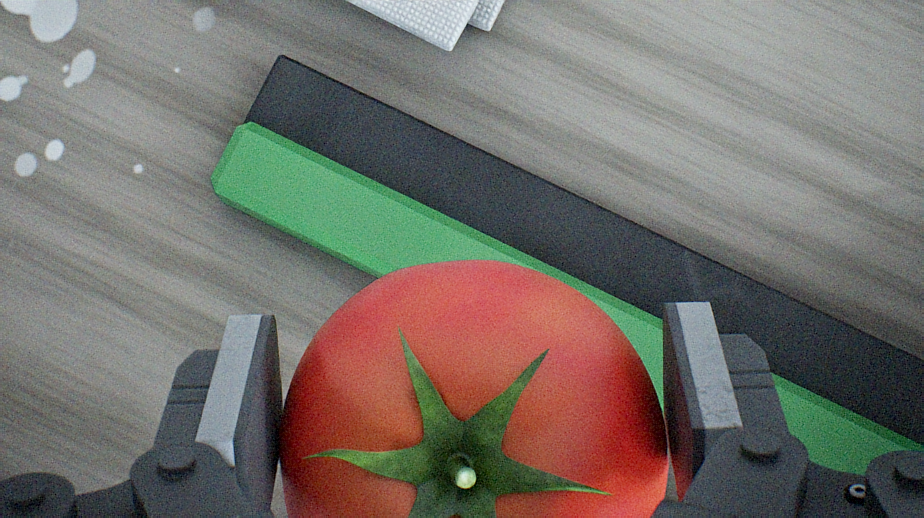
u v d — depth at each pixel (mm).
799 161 499
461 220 483
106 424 491
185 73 510
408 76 508
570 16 509
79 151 507
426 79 507
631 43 507
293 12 513
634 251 481
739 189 498
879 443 459
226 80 509
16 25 515
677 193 498
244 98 508
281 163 479
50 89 511
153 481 221
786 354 473
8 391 494
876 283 491
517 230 482
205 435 232
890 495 211
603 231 482
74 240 502
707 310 258
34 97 510
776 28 507
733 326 475
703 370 242
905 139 499
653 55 506
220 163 482
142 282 499
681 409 242
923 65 503
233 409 238
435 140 489
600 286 478
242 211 497
